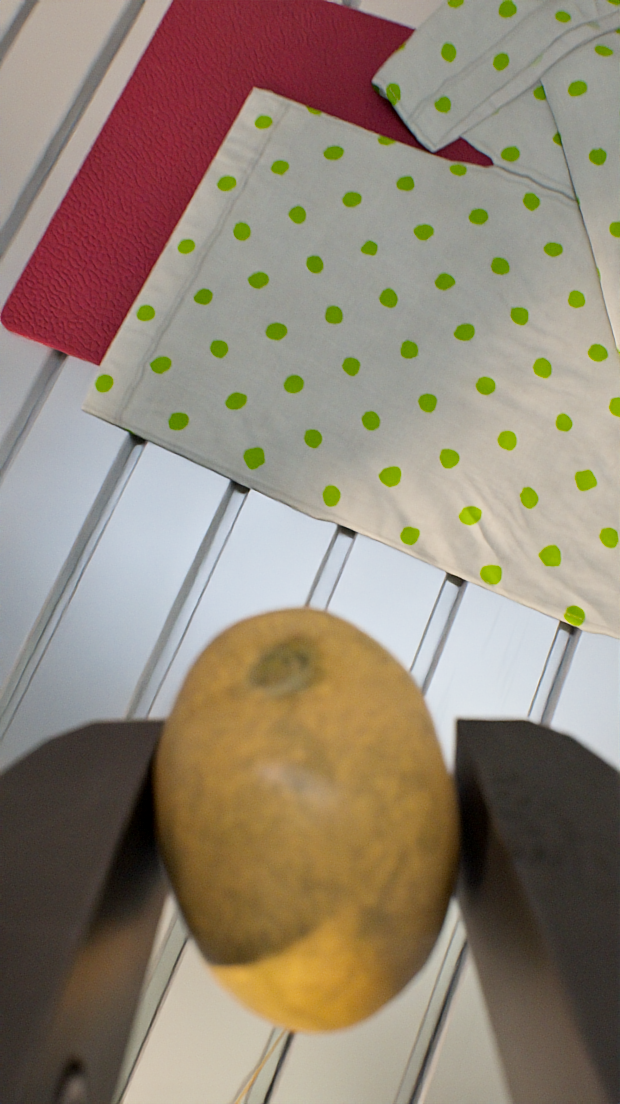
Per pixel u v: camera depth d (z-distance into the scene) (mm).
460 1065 306
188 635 345
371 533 353
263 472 358
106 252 383
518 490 352
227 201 387
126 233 386
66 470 362
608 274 372
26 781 90
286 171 390
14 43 416
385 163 391
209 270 378
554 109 394
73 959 64
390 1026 309
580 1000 59
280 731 79
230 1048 308
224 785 77
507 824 81
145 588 350
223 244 381
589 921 68
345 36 411
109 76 411
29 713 338
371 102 401
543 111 397
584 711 336
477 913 91
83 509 358
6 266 386
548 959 64
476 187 387
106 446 365
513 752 96
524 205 385
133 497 359
